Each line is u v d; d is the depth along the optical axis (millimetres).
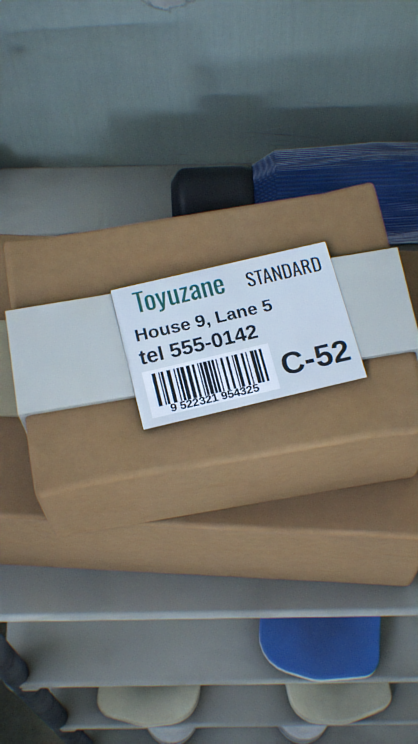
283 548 637
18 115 764
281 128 780
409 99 753
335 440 556
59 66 720
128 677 892
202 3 672
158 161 812
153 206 779
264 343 568
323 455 565
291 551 641
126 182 786
